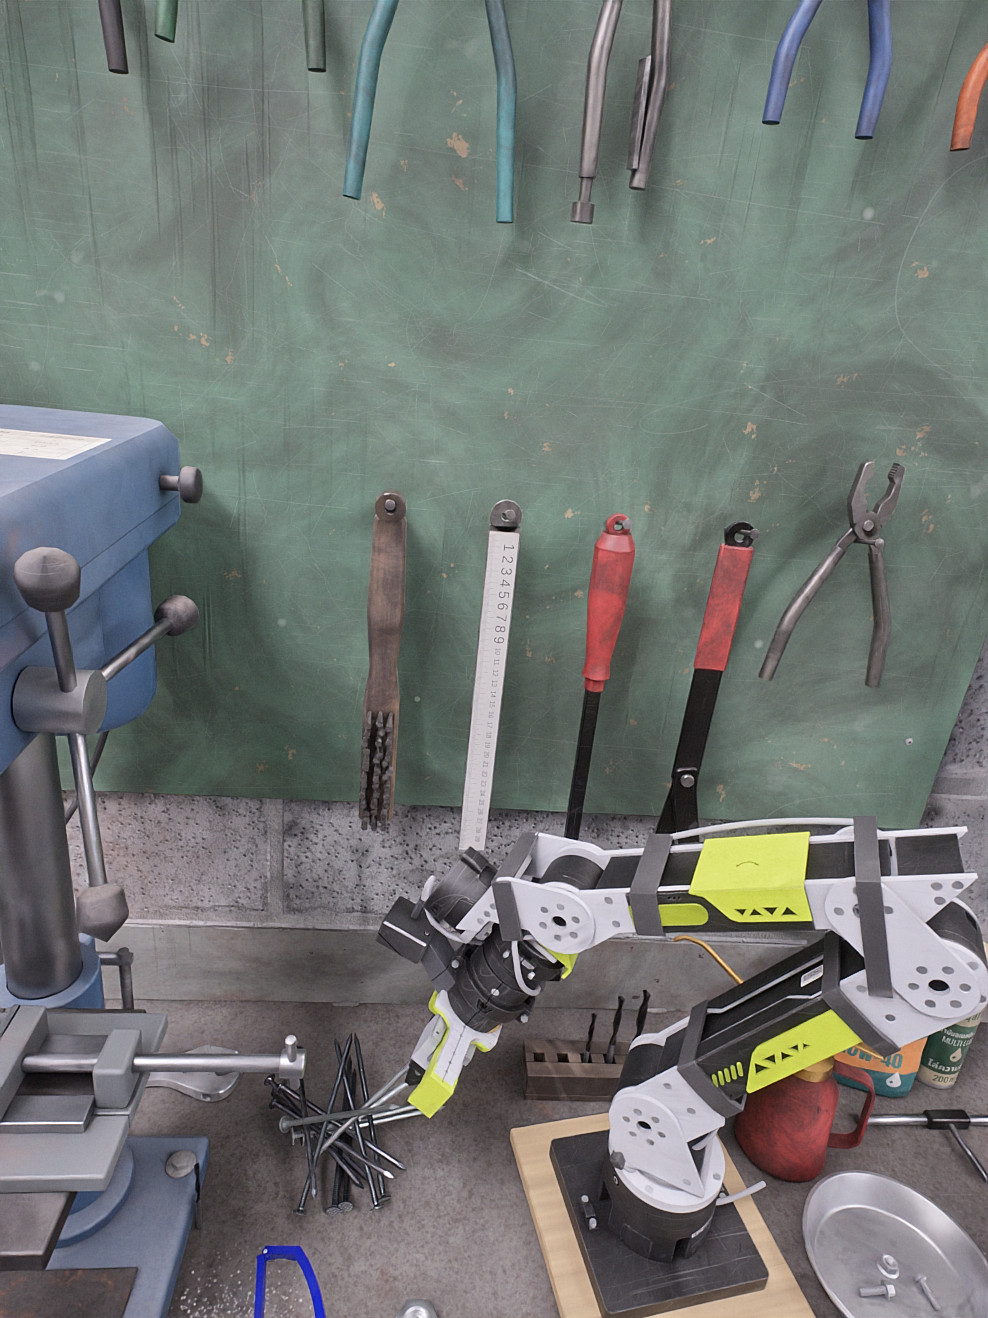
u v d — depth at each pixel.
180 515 0.666
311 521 0.674
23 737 0.429
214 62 0.551
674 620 0.729
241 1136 0.769
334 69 0.556
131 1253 0.643
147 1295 0.619
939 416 0.672
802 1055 0.572
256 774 0.765
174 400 0.631
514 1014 0.676
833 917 0.529
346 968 0.900
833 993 0.547
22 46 0.542
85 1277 0.624
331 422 0.644
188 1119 0.779
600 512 0.686
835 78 0.576
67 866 0.560
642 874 0.598
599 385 0.645
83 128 0.561
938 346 0.650
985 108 0.589
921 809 0.826
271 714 0.741
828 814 0.822
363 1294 0.660
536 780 0.786
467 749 0.729
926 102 0.585
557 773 0.784
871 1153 0.817
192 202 0.581
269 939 0.878
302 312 0.612
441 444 0.656
